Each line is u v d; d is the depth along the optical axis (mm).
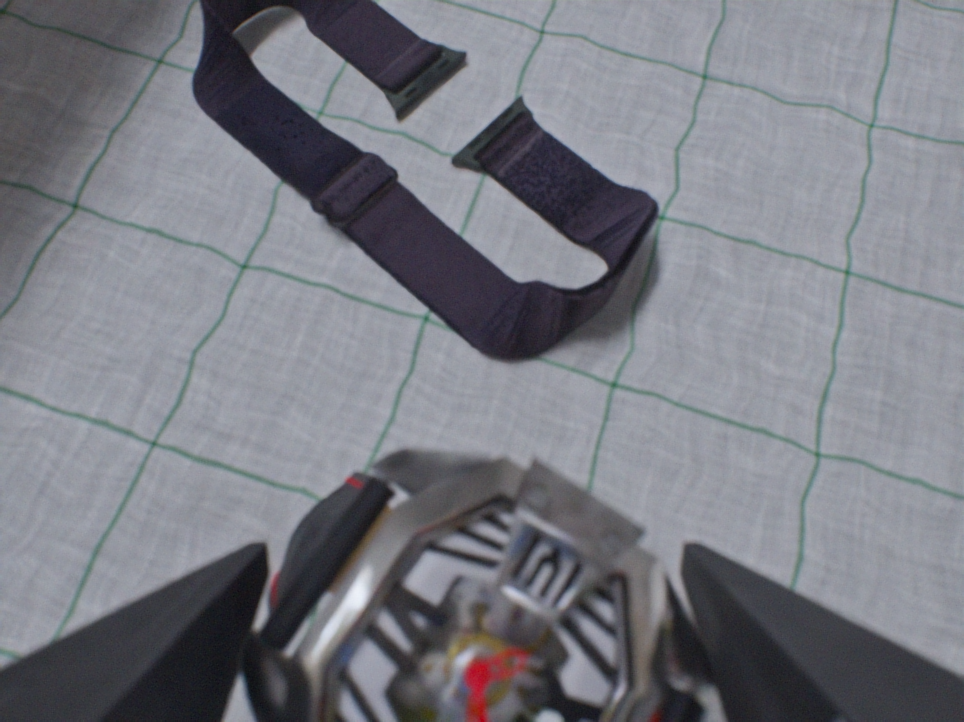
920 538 162
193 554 156
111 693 59
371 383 171
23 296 176
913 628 155
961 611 157
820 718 60
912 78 207
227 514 159
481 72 203
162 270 180
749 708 75
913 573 159
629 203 178
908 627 155
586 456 166
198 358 172
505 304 173
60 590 153
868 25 213
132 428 166
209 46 190
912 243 188
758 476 166
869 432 170
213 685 79
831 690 59
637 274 183
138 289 178
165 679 67
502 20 210
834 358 176
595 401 171
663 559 159
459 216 187
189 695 72
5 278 178
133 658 65
